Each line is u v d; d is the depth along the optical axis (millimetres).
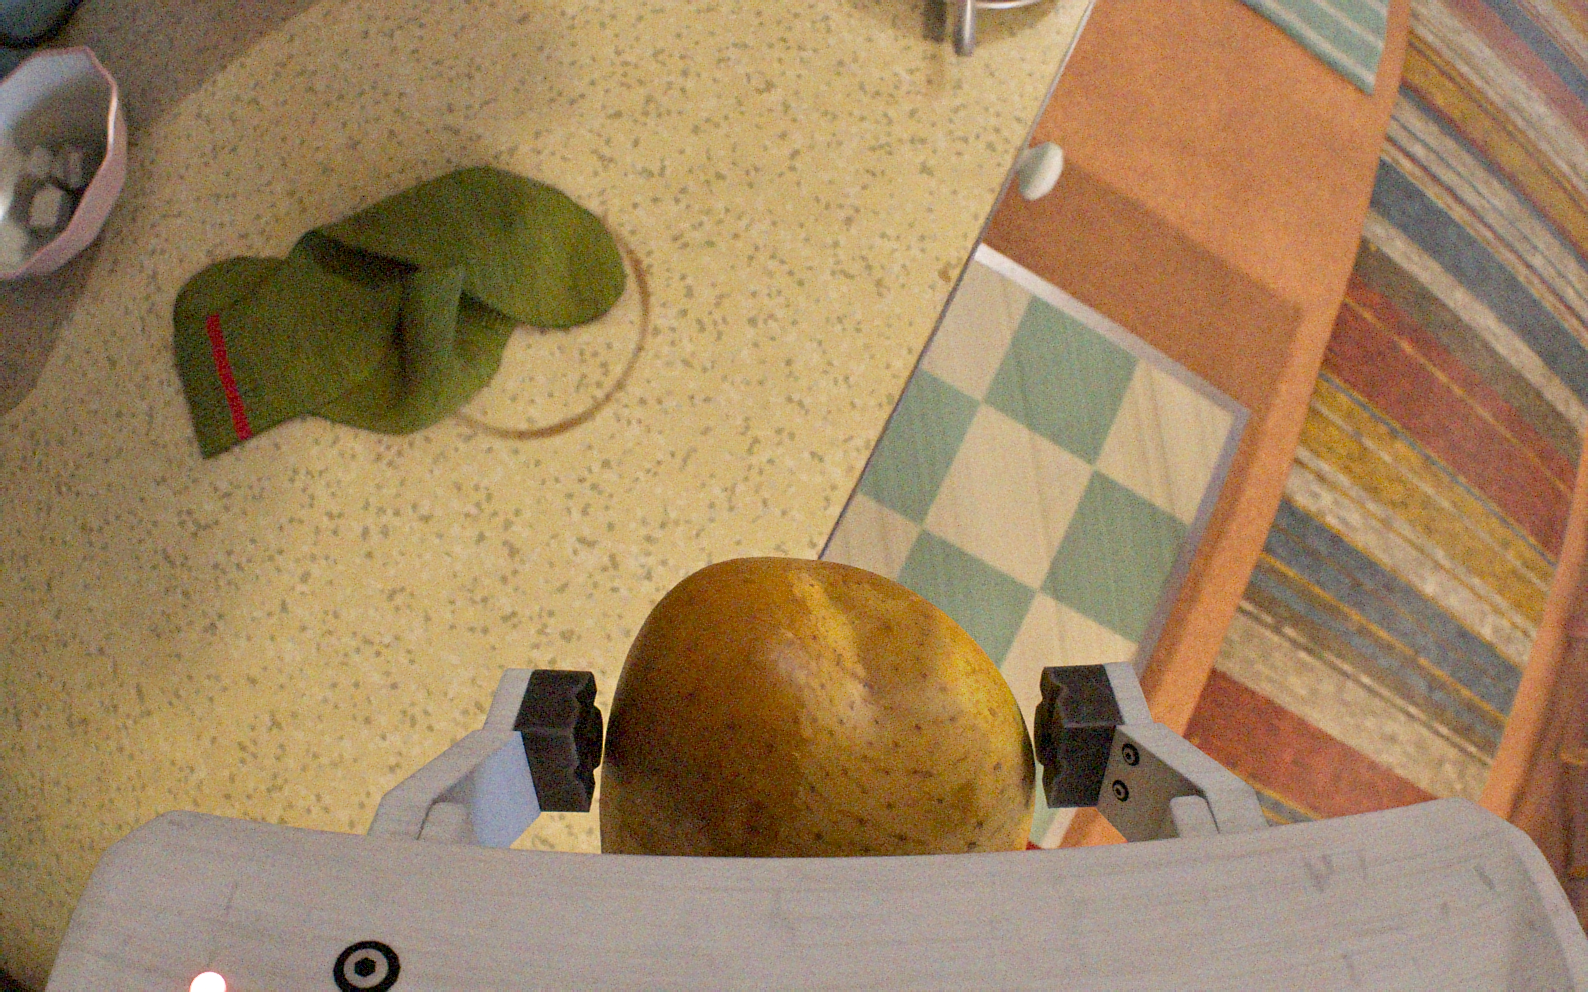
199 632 364
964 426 1315
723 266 395
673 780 149
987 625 1298
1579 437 1426
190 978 96
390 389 375
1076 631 1308
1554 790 1375
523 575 379
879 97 406
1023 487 1316
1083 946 102
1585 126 1503
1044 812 1286
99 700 357
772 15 405
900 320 399
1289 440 1362
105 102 346
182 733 360
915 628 160
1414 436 1382
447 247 371
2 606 355
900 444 1305
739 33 403
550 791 156
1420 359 1394
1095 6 1391
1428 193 1425
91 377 367
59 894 346
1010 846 152
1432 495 1378
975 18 396
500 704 154
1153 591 1322
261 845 115
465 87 391
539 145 392
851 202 401
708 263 394
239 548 369
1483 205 1440
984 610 1299
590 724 165
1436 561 1371
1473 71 1469
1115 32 1390
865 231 401
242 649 366
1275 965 95
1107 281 1352
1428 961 91
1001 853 116
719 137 399
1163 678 1317
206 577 366
